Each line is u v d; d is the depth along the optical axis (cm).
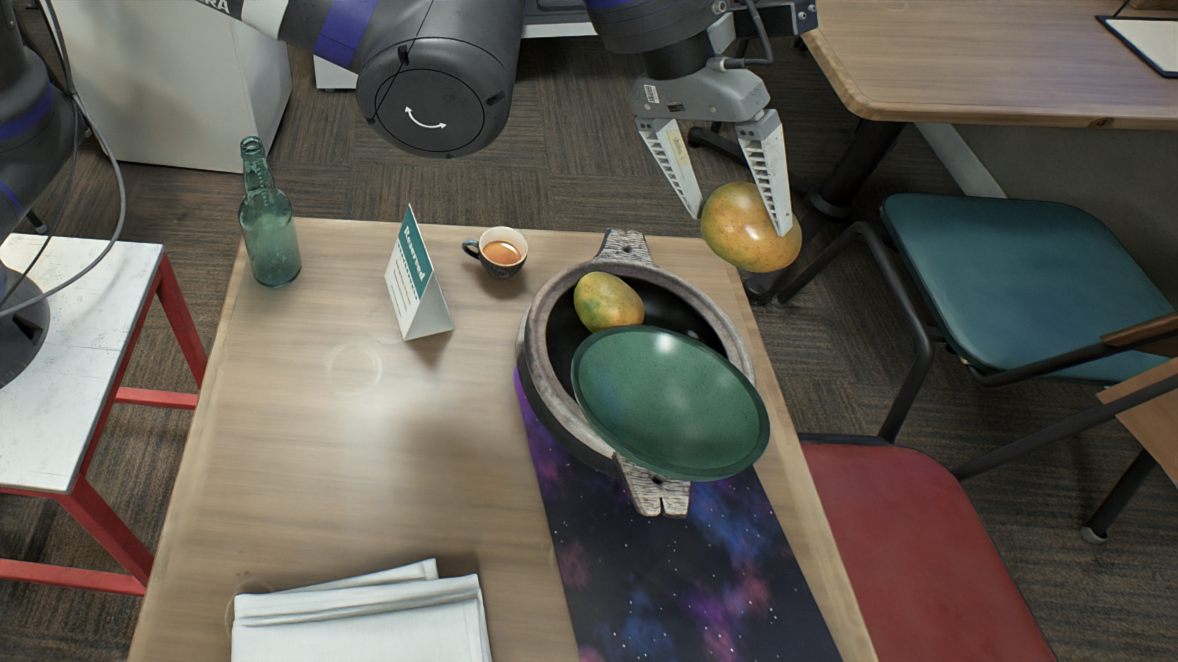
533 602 66.3
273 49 203.7
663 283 80.2
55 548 137.5
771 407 79.0
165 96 191.0
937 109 113.9
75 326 98.2
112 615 128.9
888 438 127.0
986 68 120.7
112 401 93.7
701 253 94.8
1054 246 125.0
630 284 84.4
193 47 176.6
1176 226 139.9
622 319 74.1
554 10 216.9
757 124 50.4
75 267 105.7
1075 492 137.8
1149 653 119.1
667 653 62.8
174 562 70.0
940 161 203.2
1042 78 118.2
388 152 214.7
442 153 45.2
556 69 241.2
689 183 60.8
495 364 84.1
